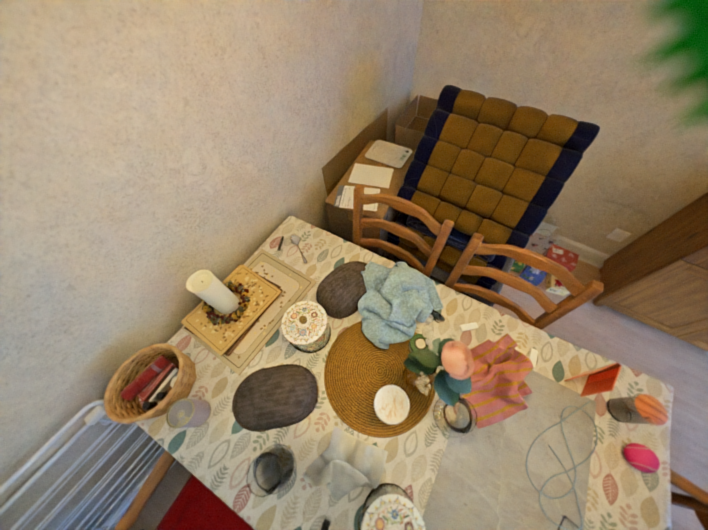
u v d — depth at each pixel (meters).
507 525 0.648
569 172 0.878
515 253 0.810
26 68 0.440
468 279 1.209
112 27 0.500
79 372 0.752
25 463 0.717
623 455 0.719
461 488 0.685
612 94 1.247
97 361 0.782
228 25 0.664
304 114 1.028
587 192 1.620
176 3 0.561
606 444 0.732
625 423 0.757
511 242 0.982
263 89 0.828
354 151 1.469
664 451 0.721
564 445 0.731
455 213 1.045
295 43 0.849
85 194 0.581
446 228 0.862
